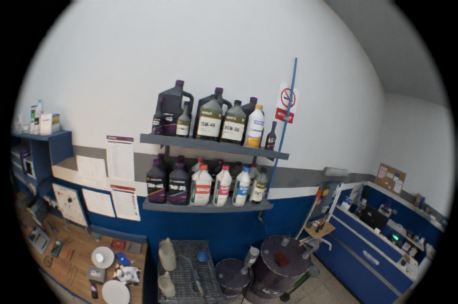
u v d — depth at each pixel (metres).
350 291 0.844
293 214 1.357
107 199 0.683
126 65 0.511
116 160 0.654
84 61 0.347
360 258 1.010
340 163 1.435
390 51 0.610
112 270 0.465
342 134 1.286
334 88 1.051
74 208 0.518
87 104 0.473
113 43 0.409
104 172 0.636
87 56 0.345
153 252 0.936
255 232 1.234
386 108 1.829
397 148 1.604
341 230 1.518
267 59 0.773
